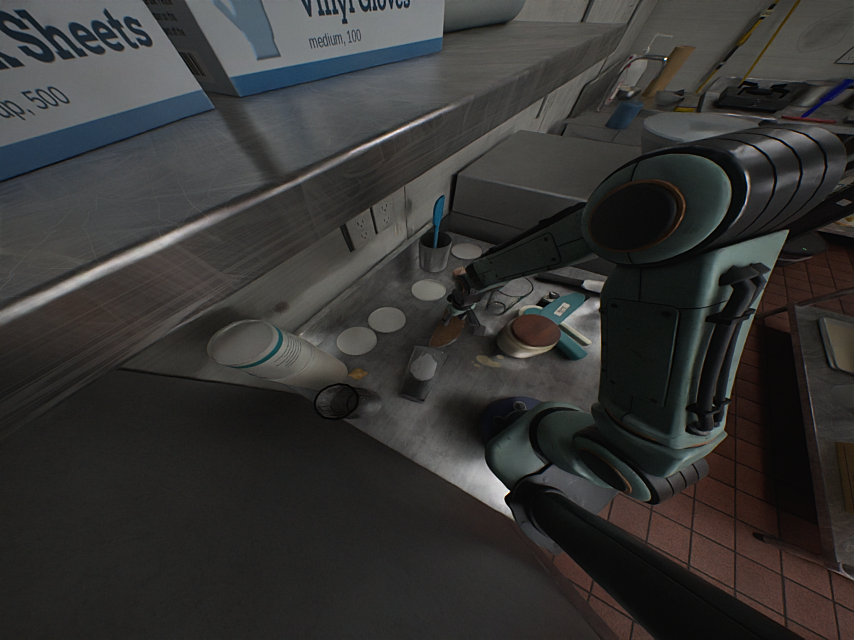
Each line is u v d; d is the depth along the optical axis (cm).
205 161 9.3
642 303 13.6
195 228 7.1
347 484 30.5
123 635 8.9
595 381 54.9
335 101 13.8
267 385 59.2
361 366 57.9
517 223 75.2
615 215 11.6
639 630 86.3
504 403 48.1
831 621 86.9
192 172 8.8
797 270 189.2
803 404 111.6
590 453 22.7
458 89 14.9
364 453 47.4
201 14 11.6
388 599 16.6
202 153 9.8
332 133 10.9
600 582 17.1
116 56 9.7
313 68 16.3
